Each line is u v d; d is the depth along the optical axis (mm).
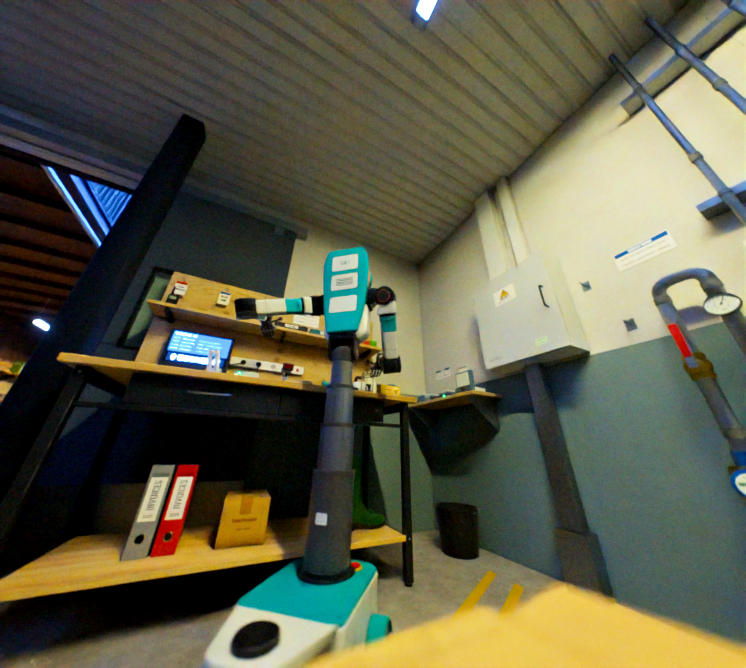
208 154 2119
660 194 1289
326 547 825
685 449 1046
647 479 1123
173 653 802
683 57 1230
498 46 1518
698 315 1091
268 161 2160
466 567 1447
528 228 1942
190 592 1136
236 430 1695
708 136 1179
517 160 2108
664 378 1141
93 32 1503
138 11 1426
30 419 1001
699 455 1012
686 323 1117
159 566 912
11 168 2677
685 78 1298
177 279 1802
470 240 2507
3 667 738
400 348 2678
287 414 1262
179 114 1867
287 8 1405
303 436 1934
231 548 1088
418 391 2580
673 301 1167
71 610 995
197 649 820
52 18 1457
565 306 1478
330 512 865
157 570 883
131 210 1453
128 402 1011
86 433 1379
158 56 1590
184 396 1100
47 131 1820
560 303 1462
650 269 1262
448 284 2670
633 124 1462
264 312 1195
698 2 1316
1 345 5770
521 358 1568
